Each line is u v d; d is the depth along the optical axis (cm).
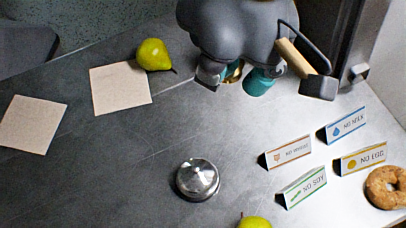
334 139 95.3
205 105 101.9
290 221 88.7
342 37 92.2
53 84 106.9
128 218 90.9
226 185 92.9
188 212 90.8
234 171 94.2
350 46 89.6
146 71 107.1
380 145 90.1
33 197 94.1
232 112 100.7
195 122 100.1
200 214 90.4
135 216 91.0
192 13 40.0
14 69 132.3
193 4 39.9
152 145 98.1
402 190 87.8
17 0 246.2
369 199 89.8
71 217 91.7
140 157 96.9
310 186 89.4
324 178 90.4
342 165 90.3
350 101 100.2
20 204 93.6
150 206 91.8
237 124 99.2
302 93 38.3
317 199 90.5
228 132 98.5
